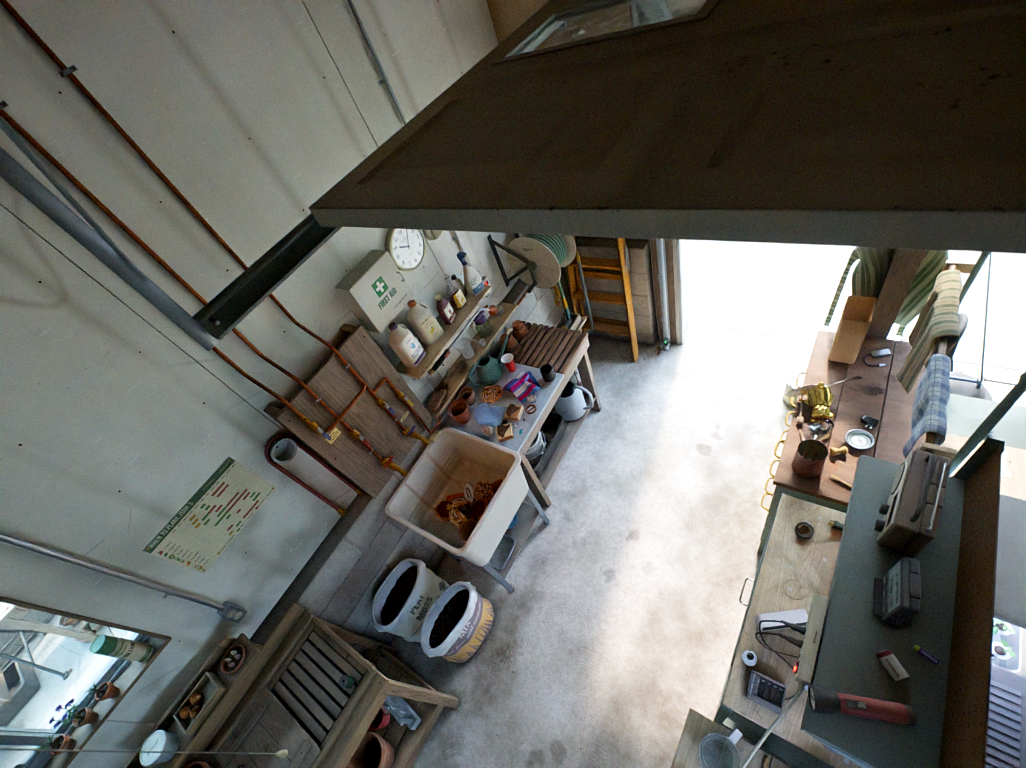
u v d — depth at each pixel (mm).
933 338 1529
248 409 1828
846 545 1252
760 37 721
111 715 1681
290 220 1783
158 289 792
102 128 1286
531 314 3227
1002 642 1206
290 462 2043
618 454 3110
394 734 2276
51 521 1404
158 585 1686
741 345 3332
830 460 1813
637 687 2266
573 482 3090
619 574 2626
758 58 678
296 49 1650
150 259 1450
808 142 510
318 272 1932
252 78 1559
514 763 2238
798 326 3272
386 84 1953
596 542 2785
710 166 546
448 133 928
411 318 2306
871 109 509
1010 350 2679
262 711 1891
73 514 1445
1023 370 2587
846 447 1824
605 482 3013
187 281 1548
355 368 2045
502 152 776
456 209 701
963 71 497
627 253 2957
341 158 1892
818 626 1158
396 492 2439
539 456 2996
